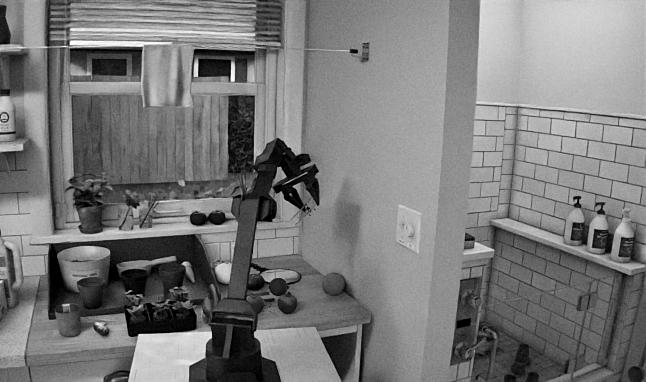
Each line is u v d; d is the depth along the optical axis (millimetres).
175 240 1970
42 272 1816
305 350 1316
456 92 1312
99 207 1858
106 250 1798
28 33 1644
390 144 1553
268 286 1849
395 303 1564
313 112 2059
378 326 1663
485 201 2575
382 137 1593
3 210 1723
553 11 2294
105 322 1415
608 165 2072
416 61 1406
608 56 2039
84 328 1438
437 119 1336
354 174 1770
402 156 1497
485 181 2552
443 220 1370
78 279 1659
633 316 1945
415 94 1420
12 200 1731
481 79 2447
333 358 1894
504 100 2527
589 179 2170
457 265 1419
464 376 1590
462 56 1300
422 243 1424
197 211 2053
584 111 2166
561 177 2318
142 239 1917
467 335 1552
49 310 1466
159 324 1433
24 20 1628
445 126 1317
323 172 1999
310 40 2053
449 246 1395
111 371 1385
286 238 2186
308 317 1605
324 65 1946
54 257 1791
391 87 1530
